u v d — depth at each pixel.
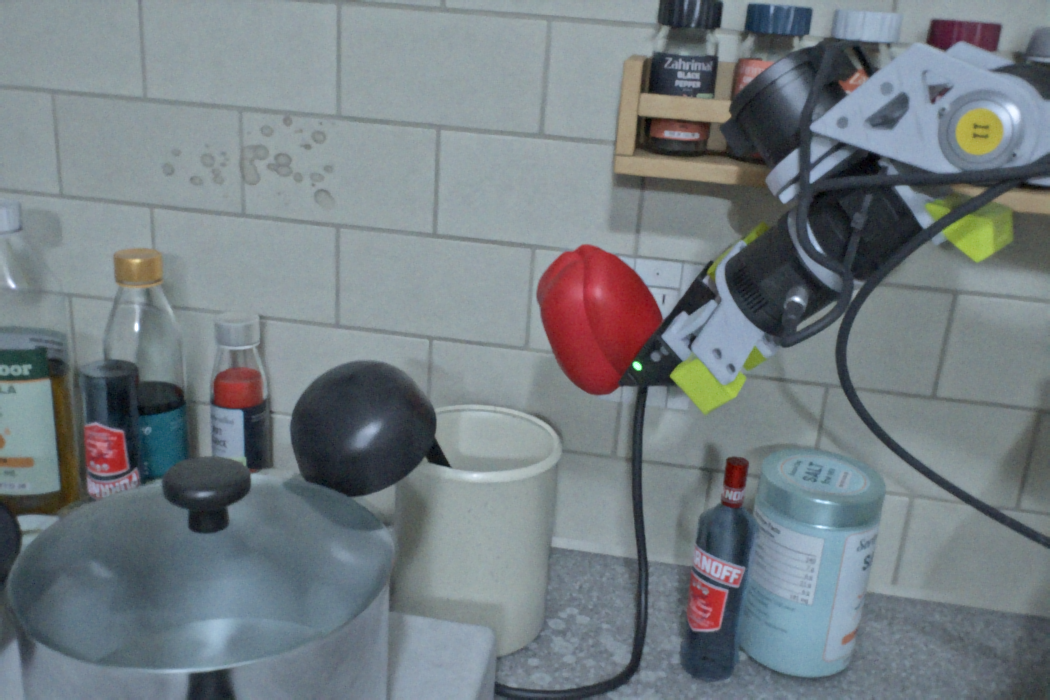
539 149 0.745
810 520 0.661
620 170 0.673
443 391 0.820
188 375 0.852
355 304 0.807
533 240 0.768
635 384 0.622
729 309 0.572
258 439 0.811
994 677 0.718
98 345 0.856
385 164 0.767
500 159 0.752
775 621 0.693
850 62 0.543
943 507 0.785
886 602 0.799
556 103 0.733
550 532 0.704
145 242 0.819
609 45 0.714
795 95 0.532
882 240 0.523
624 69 0.652
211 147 0.784
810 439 0.784
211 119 0.777
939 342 0.745
